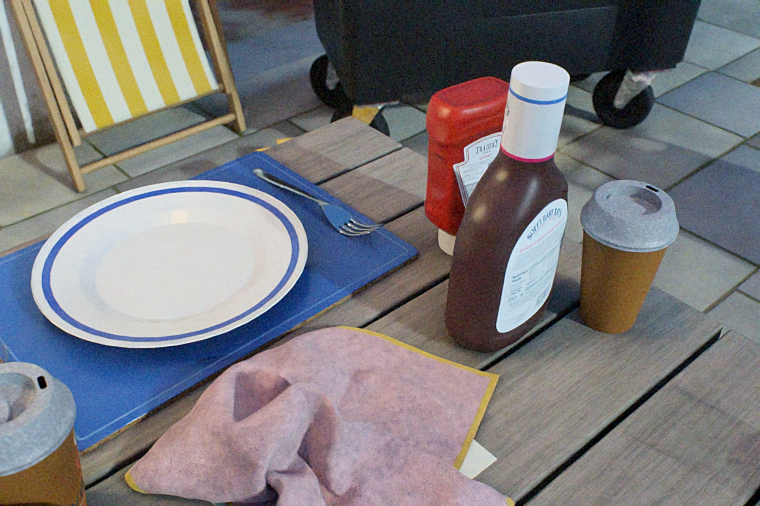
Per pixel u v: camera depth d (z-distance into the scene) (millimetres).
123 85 2213
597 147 2413
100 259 747
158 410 614
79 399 616
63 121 2123
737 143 2436
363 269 745
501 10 2054
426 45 2063
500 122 687
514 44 2125
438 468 545
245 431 531
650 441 590
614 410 614
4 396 468
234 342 666
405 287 733
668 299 719
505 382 638
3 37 2202
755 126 2517
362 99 2141
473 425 596
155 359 651
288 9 3345
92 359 651
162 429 600
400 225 812
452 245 763
